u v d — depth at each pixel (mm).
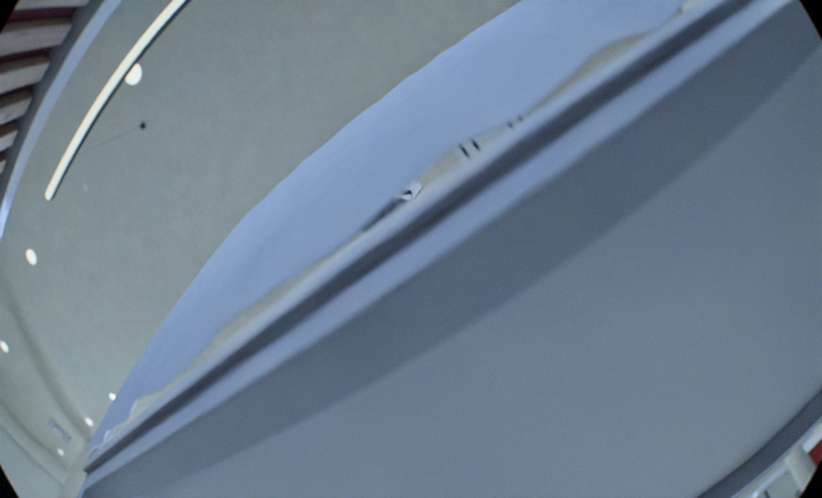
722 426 398
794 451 3853
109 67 2436
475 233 210
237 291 406
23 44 228
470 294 225
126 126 2680
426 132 358
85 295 3383
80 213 2981
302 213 482
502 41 575
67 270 3245
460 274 219
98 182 2866
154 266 3250
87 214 2991
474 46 743
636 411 354
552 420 347
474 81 453
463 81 502
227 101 2676
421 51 2590
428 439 350
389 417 335
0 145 312
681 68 183
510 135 250
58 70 323
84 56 2349
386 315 230
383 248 265
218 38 2458
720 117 180
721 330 314
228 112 2713
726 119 180
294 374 249
